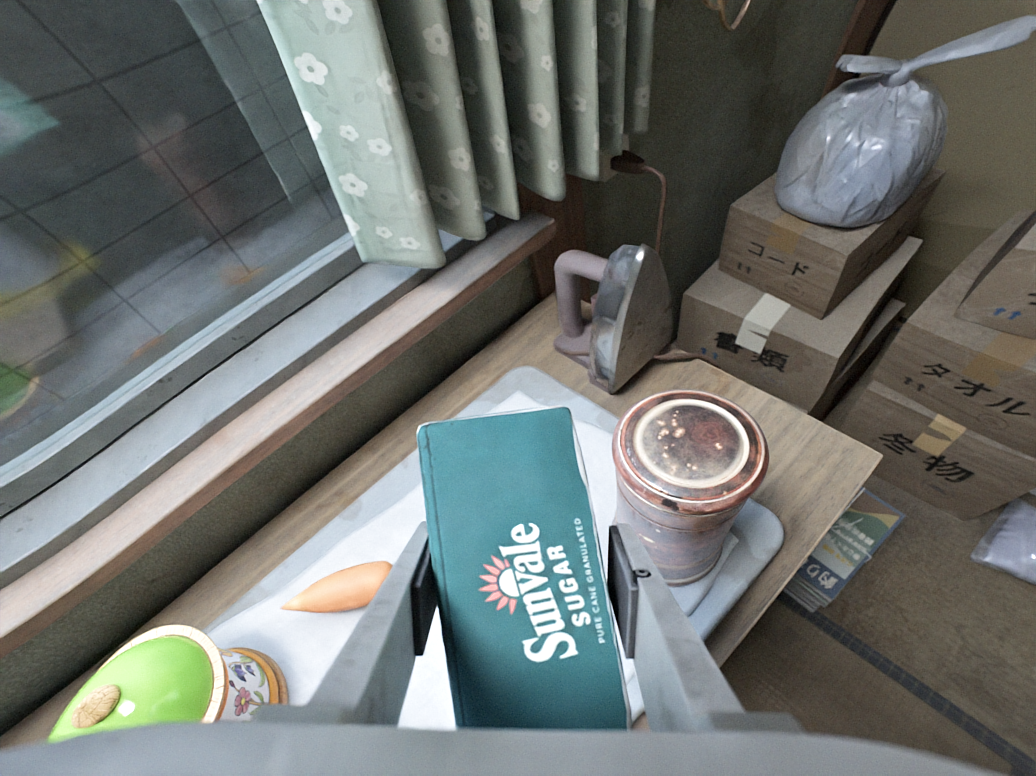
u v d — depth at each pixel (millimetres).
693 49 752
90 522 511
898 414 1113
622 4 488
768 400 660
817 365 995
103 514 516
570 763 53
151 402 553
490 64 448
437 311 616
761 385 1146
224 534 653
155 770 54
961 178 1189
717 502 350
